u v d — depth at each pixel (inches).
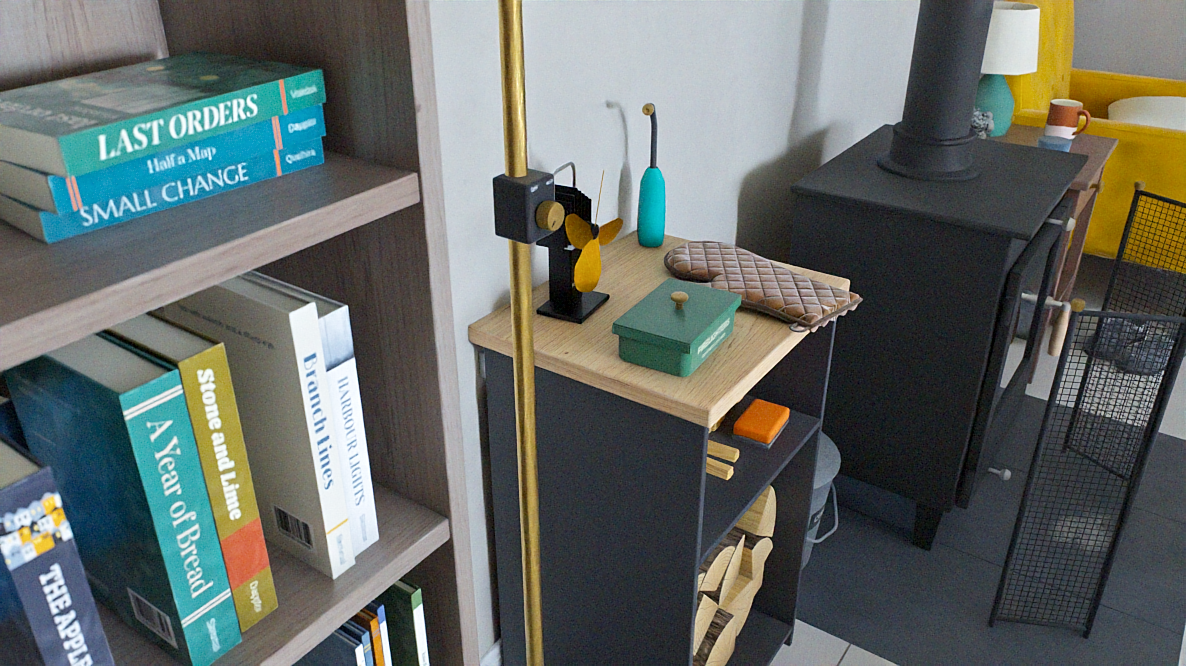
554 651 56.58
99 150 20.79
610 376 44.64
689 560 46.75
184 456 23.44
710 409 41.97
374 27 24.79
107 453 23.23
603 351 46.69
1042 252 68.45
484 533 56.04
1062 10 118.27
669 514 46.32
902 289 67.50
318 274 30.56
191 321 27.95
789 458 54.97
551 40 48.76
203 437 24.05
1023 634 68.15
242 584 26.53
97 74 25.27
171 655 26.21
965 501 71.93
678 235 66.75
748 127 71.67
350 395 27.78
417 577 34.25
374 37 24.93
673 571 47.74
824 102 83.52
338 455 27.70
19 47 26.88
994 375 66.72
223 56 27.33
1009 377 78.04
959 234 63.59
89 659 21.10
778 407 57.45
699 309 46.15
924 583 72.84
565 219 45.83
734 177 71.98
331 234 23.95
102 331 24.63
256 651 26.44
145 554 24.38
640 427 45.18
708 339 45.28
